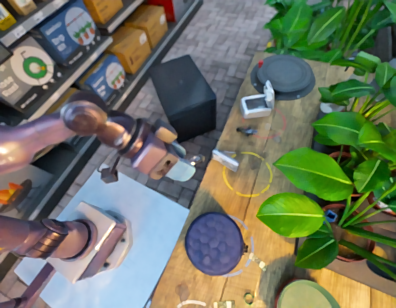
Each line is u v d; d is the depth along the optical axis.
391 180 0.457
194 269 0.571
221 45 2.350
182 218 0.799
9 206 1.271
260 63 0.882
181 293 0.546
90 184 0.913
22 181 1.298
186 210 0.813
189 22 2.648
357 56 0.604
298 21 1.184
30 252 0.459
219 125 1.780
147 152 0.265
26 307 0.556
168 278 0.567
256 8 2.675
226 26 2.535
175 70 1.574
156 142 0.274
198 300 0.535
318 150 0.659
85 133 0.241
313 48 1.258
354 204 0.474
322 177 0.368
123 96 1.875
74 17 1.316
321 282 0.529
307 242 0.432
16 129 0.227
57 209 1.534
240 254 0.514
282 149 0.733
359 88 0.484
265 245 0.584
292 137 0.754
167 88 1.482
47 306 1.228
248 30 2.446
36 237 0.442
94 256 0.621
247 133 0.755
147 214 0.820
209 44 2.381
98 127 0.243
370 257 0.398
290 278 0.540
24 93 1.205
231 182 0.689
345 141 0.415
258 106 0.839
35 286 0.577
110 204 0.856
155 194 0.859
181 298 0.539
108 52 1.861
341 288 0.519
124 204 0.850
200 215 0.582
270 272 0.551
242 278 0.550
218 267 0.502
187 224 0.634
